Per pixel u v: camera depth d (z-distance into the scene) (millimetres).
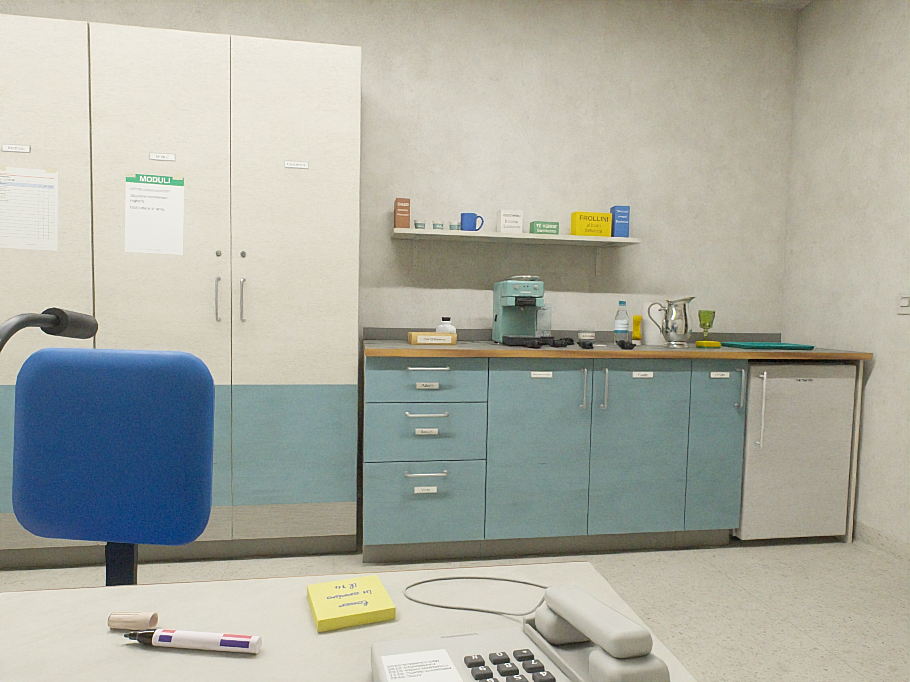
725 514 2651
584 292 3112
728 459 2635
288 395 2420
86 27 2210
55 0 2619
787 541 2796
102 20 2655
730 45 3153
